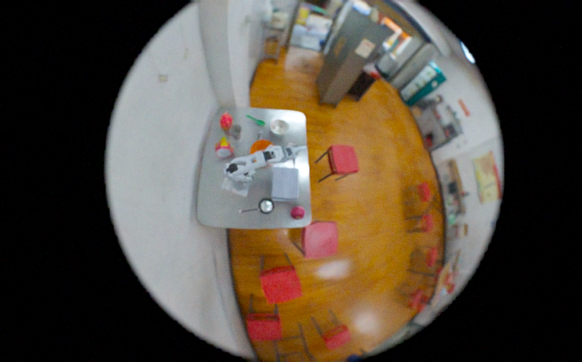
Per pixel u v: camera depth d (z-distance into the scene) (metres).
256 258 1.105
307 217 0.688
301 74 2.249
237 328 0.519
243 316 0.764
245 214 0.599
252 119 0.754
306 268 1.205
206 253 0.570
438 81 2.185
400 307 1.208
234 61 0.548
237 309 0.737
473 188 1.586
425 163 2.761
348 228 1.505
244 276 0.990
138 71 0.095
